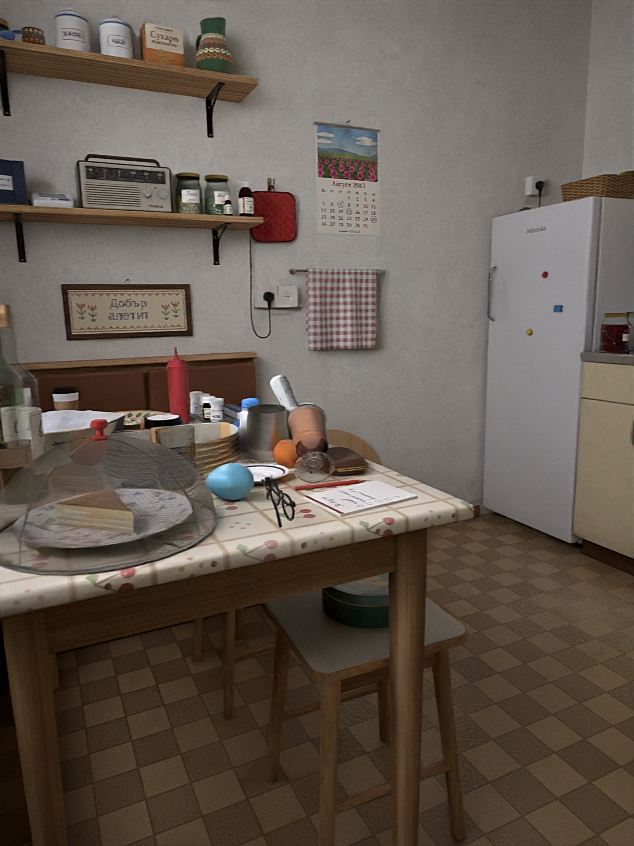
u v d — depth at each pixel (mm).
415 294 2636
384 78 2408
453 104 2566
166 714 1566
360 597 1100
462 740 1450
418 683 983
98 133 1994
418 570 942
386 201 2501
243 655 1545
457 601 2134
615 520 2270
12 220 1910
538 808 1249
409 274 2606
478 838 1182
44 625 707
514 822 1217
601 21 2772
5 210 1743
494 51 2613
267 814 1248
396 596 957
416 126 2506
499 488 2850
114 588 686
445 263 2678
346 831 1204
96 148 1998
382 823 1221
